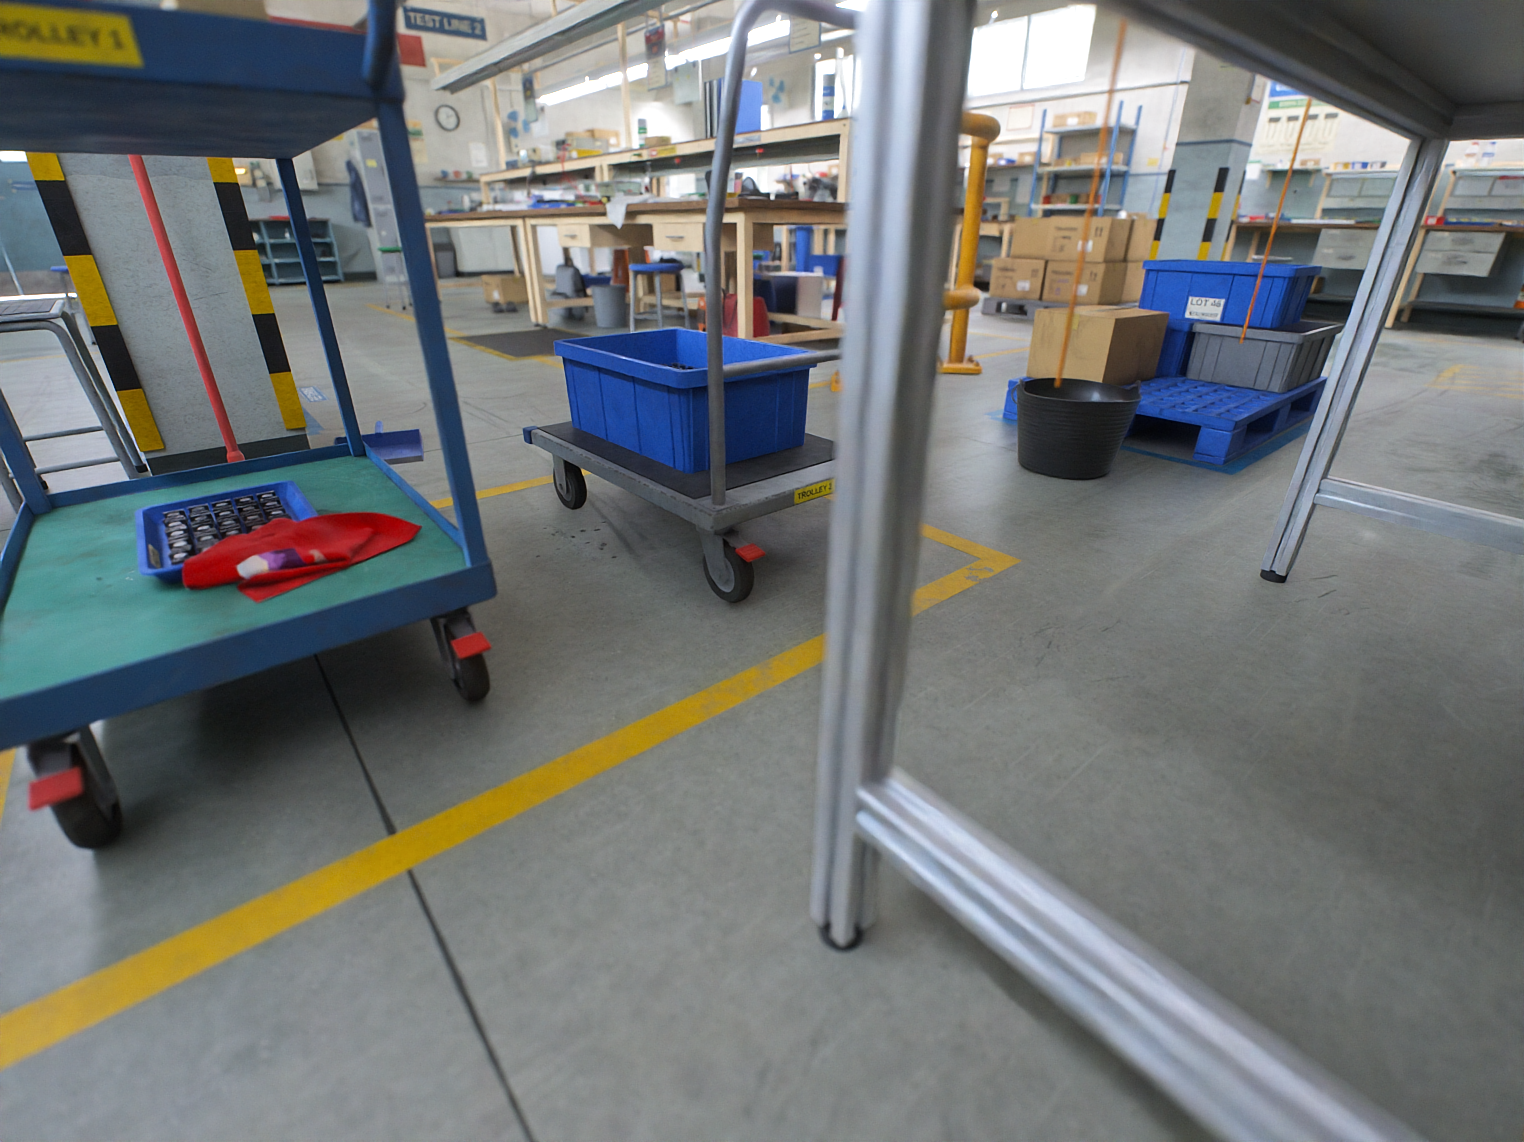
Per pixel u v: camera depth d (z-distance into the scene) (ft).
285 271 28.903
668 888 2.383
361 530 3.502
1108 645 3.795
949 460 6.824
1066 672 3.562
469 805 2.717
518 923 2.255
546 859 2.489
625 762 2.948
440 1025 1.957
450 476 2.880
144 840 2.535
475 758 2.962
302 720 3.178
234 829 2.591
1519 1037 1.906
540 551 4.864
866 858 2.037
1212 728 3.158
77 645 2.592
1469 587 4.433
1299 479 4.211
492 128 32.057
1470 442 7.635
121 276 5.056
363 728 3.132
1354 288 19.280
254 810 2.679
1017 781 2.854
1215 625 3.990
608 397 4.845
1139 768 2.922
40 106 2.175
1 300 23.874
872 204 1.270
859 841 1.936
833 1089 1.817
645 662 3.629
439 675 3.511
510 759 2.959
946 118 1.195
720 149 3.050
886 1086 1.824
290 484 3.962
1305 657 3.689
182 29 1.895
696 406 4.226
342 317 17.850
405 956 2.145
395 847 2.526
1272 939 2.202
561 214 13.521
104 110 2.286
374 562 3.261
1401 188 3.488
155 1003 1.991
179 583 3.057
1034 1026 1.964
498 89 31.642
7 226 23.656
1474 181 16.759
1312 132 18.972
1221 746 3.046
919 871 1.707
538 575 4.529
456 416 2.780
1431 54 2.386
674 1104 1.783
